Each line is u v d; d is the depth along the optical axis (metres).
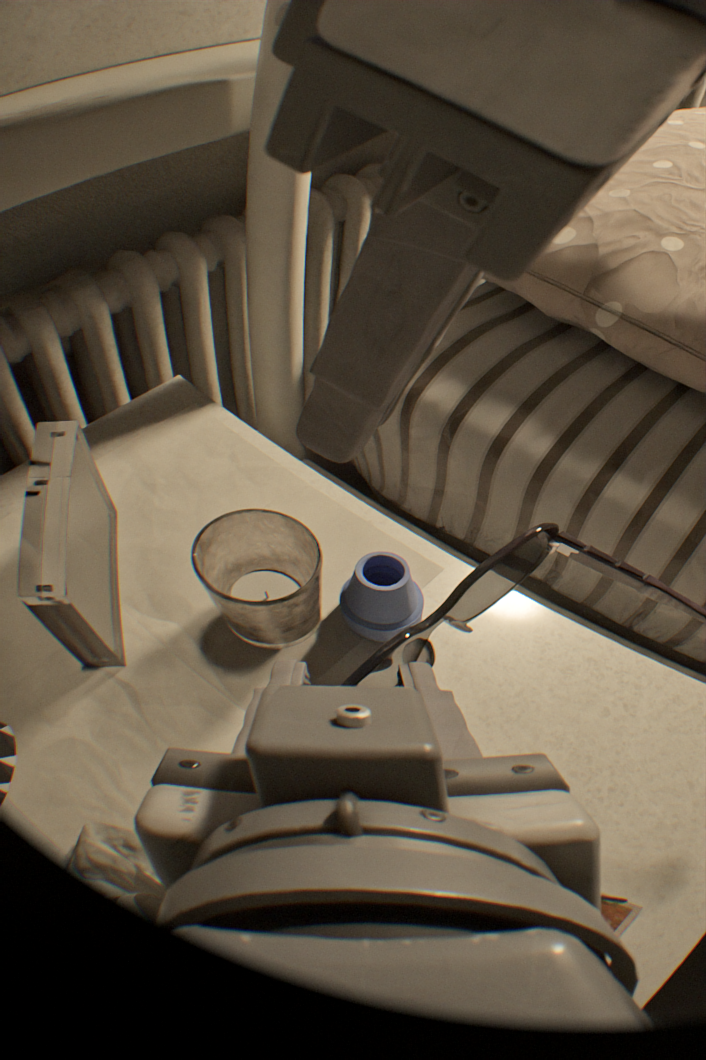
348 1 0.065
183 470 0.385
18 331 0.371
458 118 0.073
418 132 0.075
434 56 0.068
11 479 0.332
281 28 0.095
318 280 0.631
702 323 0.453
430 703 0.181
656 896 0.228
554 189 0.076
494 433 0.459
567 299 0.475
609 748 0.303
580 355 0.517
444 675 0.322
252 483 0.393
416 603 0.331
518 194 0.077
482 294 0.573
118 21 0.308
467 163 0.076
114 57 0.324
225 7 0.371
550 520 0.459
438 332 0.159
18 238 0.392
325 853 0.062
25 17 0.249
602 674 0.342
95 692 0.247
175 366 0.572
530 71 0.067
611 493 0.437
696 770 0.299
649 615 0.467
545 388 0.481
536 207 0.078
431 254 0.118
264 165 0.361
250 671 0.291
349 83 0.073
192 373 0.555
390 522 0.398
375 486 0.547
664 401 0.492
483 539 0.509
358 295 0.130
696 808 0.278
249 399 0.631
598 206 0.504
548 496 0.449
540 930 0.054
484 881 0.063
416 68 0.069
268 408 0.493
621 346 0.469
